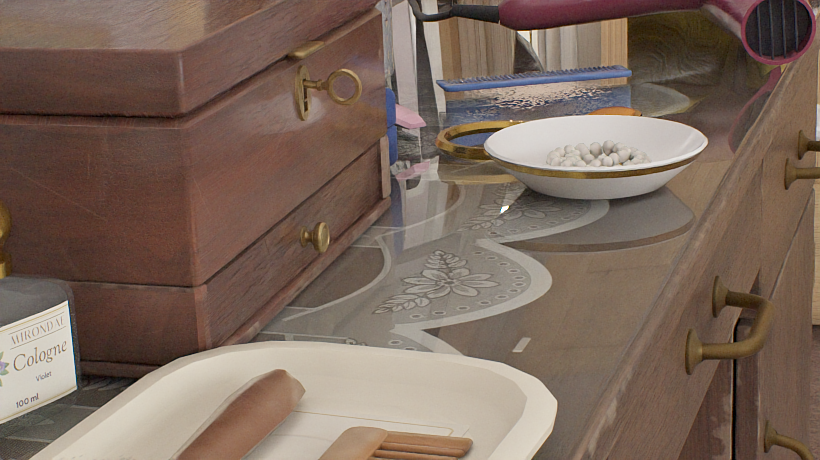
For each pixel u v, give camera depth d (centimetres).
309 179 75.4
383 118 85.3
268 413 59.2
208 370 63.3
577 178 84.5
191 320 64.8
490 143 90.0
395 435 58.7
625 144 93.1
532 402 58.3
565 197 86.8
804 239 140.5
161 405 61.1
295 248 75.0
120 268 65.0
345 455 57.1
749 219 107.2
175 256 64.2
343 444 58.0
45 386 62.1
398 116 103.2
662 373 80.4
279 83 71.4
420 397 62.1
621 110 102.3
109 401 59.9
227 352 64.0
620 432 71.6
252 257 70.2
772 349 122.7
